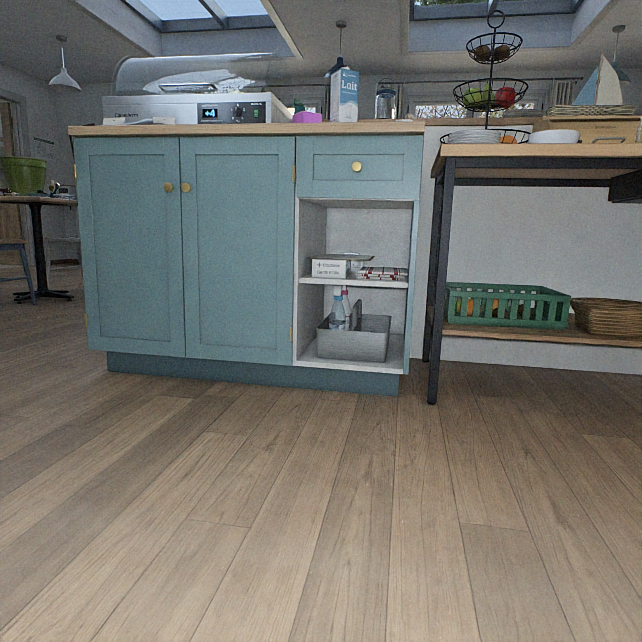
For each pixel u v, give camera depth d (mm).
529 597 736
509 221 1951
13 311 2979
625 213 1867
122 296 1675
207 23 5072
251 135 1492
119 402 1500
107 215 1626
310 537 867
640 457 1221
